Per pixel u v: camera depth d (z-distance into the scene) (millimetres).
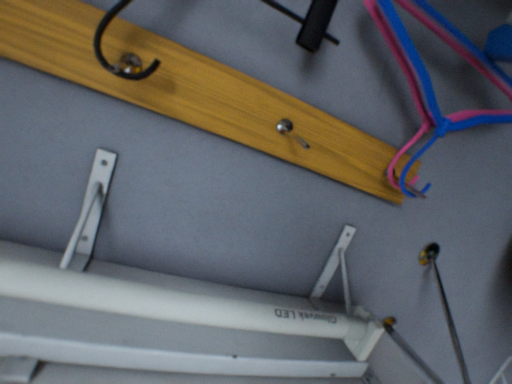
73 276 194
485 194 482
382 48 337
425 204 444
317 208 386
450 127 325
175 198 327
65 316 208
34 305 205
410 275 491
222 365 236
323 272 422
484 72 344
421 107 332
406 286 499
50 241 301
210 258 365
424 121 343
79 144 279
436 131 325
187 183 325
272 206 366
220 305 234
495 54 296
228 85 289
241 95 296
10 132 258
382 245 446
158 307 212
